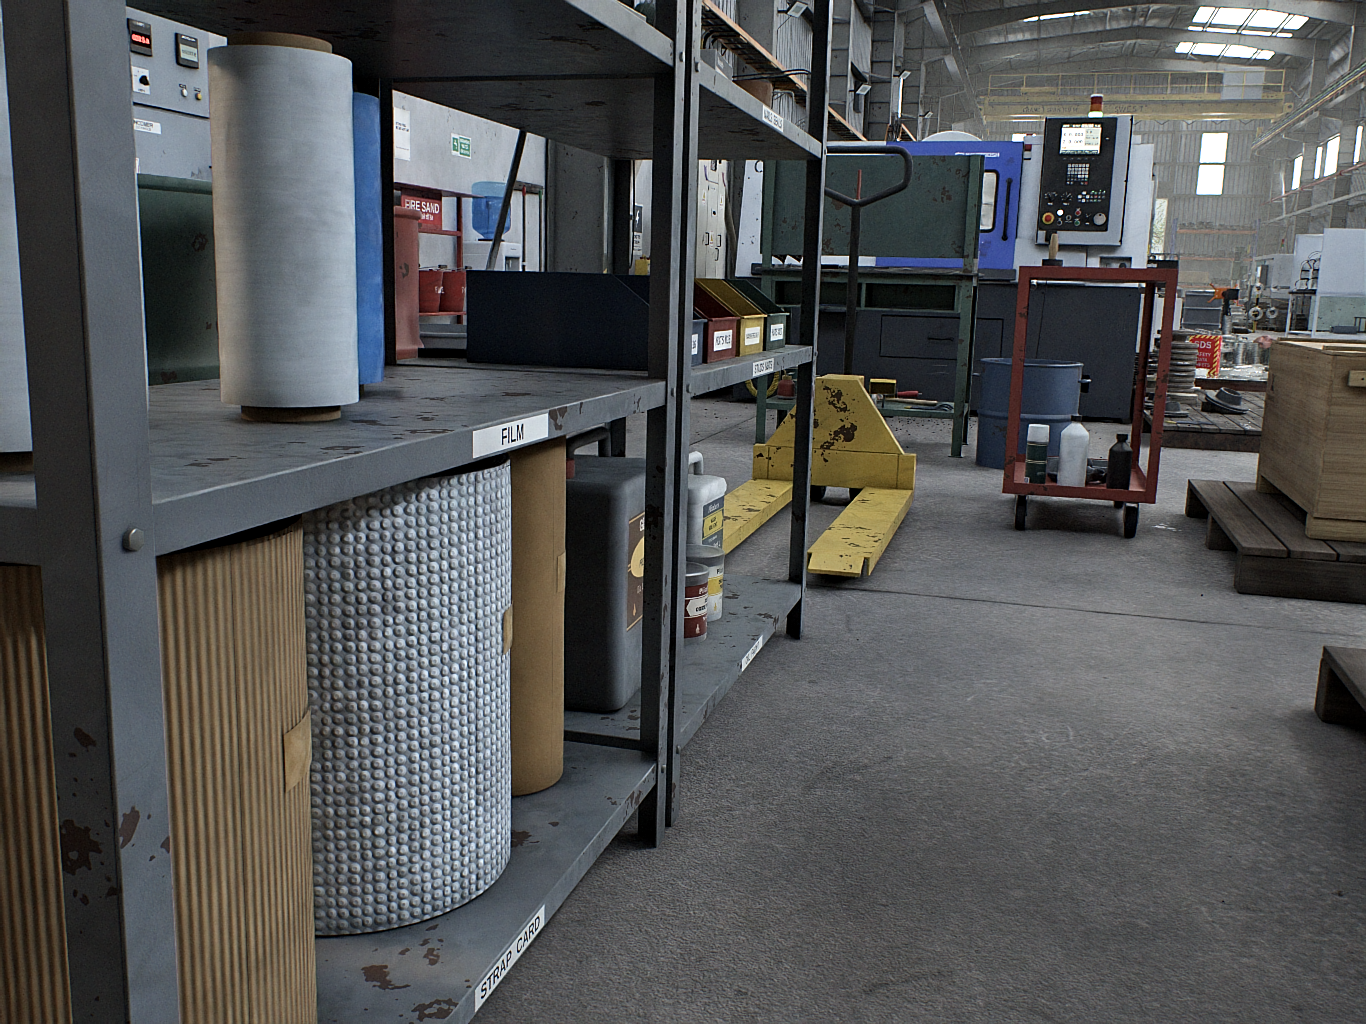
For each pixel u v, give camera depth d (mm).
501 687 1243
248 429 936
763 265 5567
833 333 7486
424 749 1158
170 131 4952
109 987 644
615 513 1715
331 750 1123
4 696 761
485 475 1172
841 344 7484
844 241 5479
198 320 1966
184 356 1947
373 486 849
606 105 1767
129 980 641
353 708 1120
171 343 1924
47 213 573
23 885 785
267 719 871
